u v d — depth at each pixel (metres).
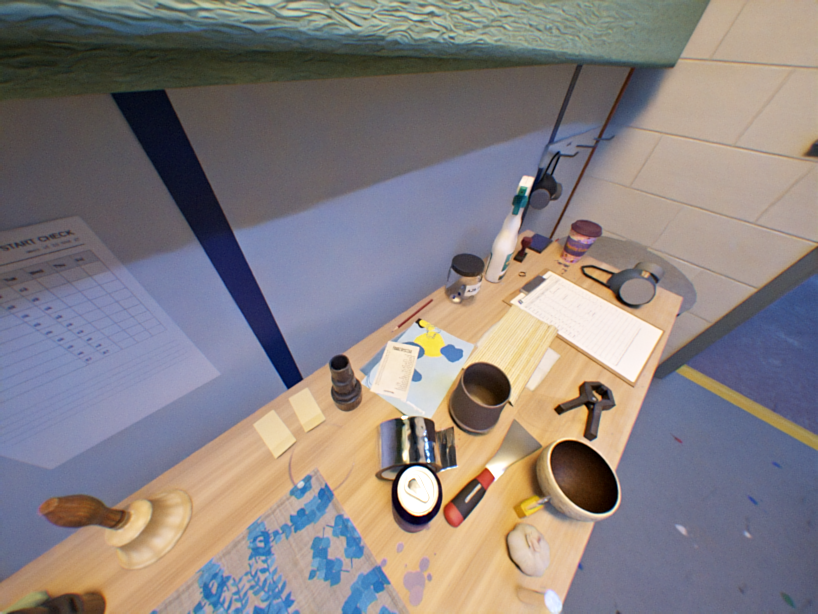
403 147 0.477
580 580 0.958
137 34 0.142
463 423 0.440
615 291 0.736
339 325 0.624
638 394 0.525
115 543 0.302
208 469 0.402
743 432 1.368
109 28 0.136
